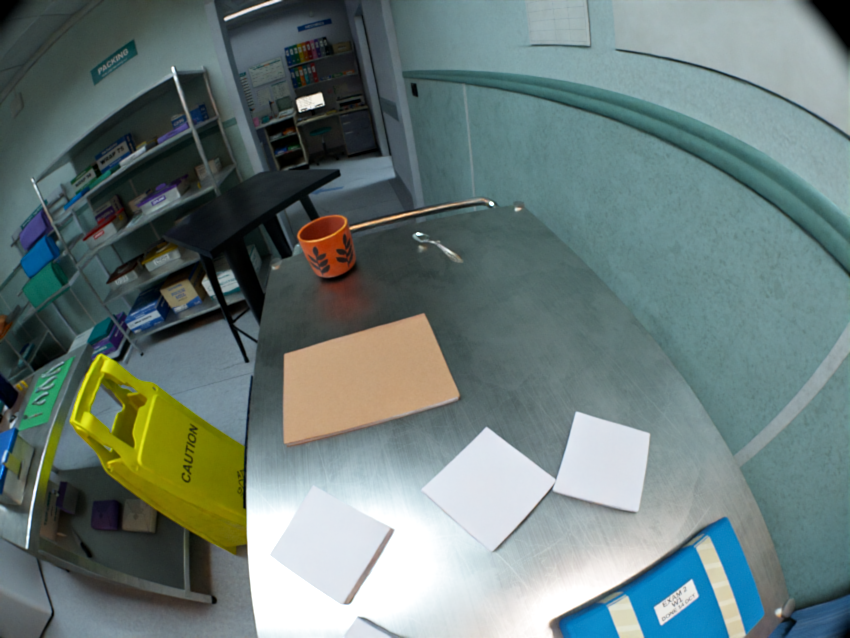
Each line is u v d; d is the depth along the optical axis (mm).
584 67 404
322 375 423
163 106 1333
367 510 304
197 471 701
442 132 1358
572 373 376
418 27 1058
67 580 798
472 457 317
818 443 162
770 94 123
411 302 503
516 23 497
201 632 797
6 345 1627
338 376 418
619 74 340
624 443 293
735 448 321
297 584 253
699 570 165
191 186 1636
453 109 1115
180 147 1572
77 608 690
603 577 217
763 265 238
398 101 1798
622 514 254
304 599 242
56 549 361
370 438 360
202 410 1615
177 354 1980
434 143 1551
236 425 1523
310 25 3152
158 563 846
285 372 436
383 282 547
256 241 2232
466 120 1033
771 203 196
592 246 623
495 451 317
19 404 596
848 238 96
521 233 597
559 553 245
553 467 304
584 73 413
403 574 255
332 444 360
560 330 424
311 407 391
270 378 440
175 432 682
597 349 393
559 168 636
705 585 152
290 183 1187
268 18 2879
